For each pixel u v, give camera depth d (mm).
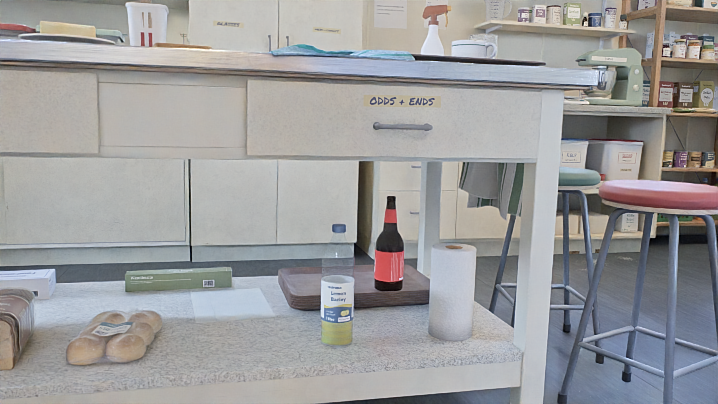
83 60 1106
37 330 1517
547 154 1406
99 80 1164
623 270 3363
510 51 4037
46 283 1770
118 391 1256
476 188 1947
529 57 4075
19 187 3015
